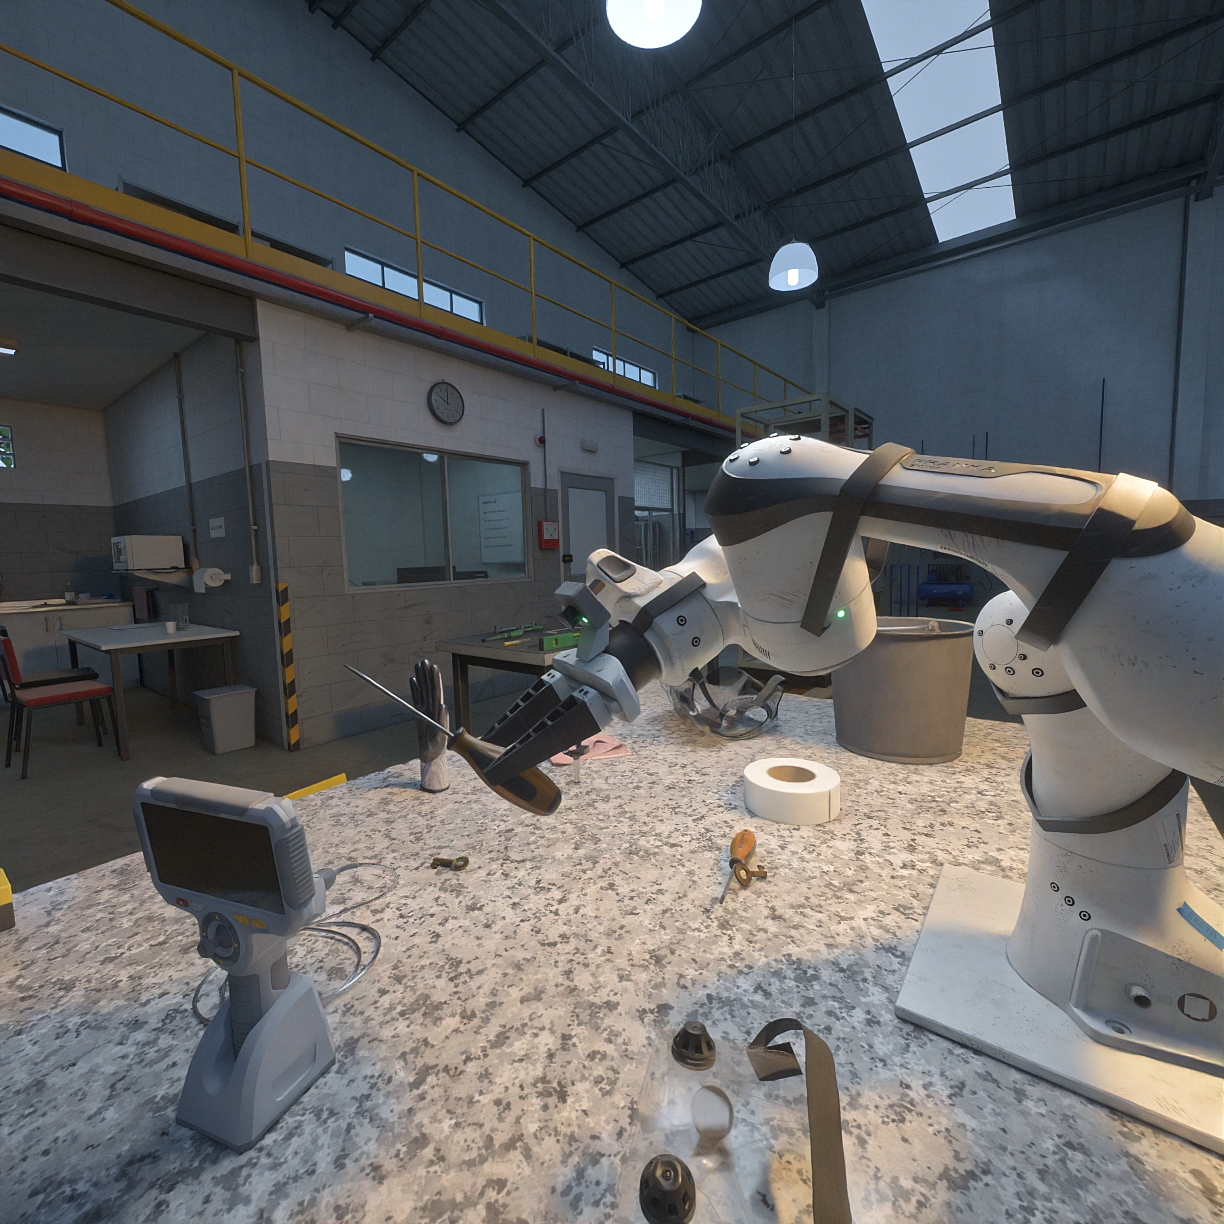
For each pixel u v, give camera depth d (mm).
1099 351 10079
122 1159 422
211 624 4495
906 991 546
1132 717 267
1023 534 274
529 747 407
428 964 616
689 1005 551
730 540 395
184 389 4415
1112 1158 405
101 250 2920
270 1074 445
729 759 1201
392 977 599
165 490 4920
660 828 908
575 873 785
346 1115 451
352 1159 417
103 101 5893
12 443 5509
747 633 463
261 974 458
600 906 710
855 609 405
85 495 5891
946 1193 385
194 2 6457
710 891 736
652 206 10726
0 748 3989
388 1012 552
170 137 6332
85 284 2938
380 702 4221
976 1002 531
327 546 3881
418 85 8518
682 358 14599
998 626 500
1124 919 496
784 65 7902
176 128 3195
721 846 847
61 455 5741
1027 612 482
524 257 10379
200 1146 430
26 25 5450
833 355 12833
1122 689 264
